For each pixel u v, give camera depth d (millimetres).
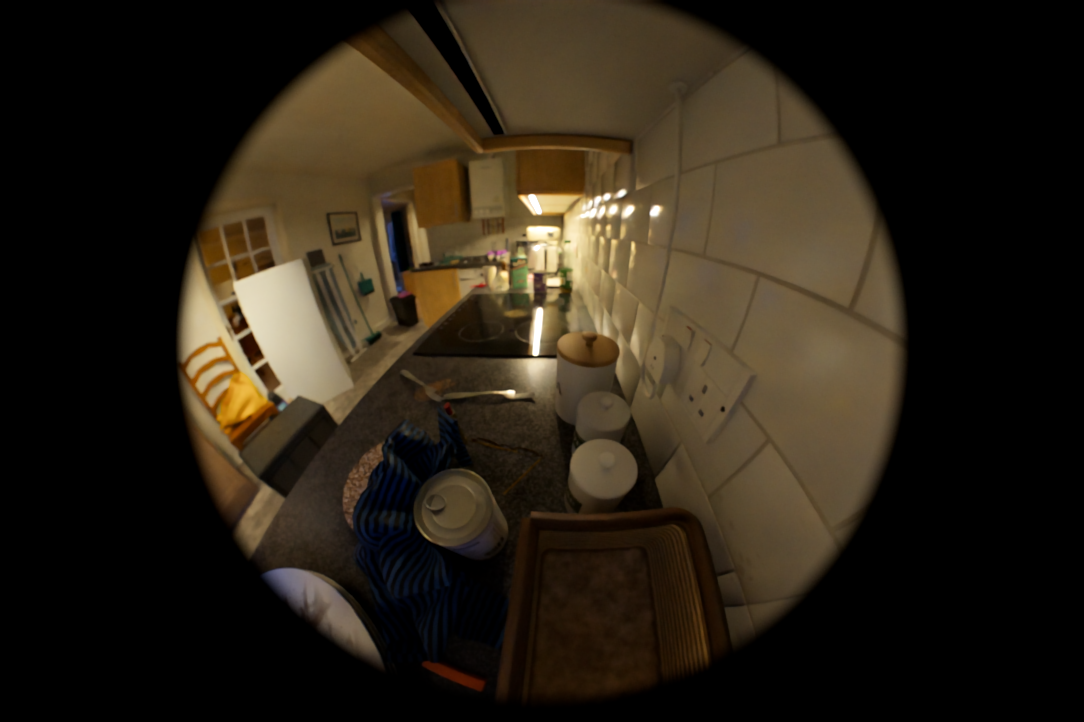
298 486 192
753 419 118
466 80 123
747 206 109
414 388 446
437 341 631
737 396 129
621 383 448
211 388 536
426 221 2170
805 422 72
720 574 95
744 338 133
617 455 204
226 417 504
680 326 218
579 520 142
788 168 63
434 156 1964
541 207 1491
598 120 230
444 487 169
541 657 82
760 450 105
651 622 101
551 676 64
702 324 189
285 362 1113
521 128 266
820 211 53
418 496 156
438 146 1742
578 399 333
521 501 248
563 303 924
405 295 2709
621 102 173
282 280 962
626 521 138
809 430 68
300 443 727
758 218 102
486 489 173
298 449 712
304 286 1126
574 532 150
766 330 110
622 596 133
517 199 2327
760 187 91
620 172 378
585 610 124
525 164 764
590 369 299
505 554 185
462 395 425
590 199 712
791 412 84
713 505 137
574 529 139
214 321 572
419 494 158
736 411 136
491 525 150
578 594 141
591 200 697
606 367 302
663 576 129
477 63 106
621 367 452
